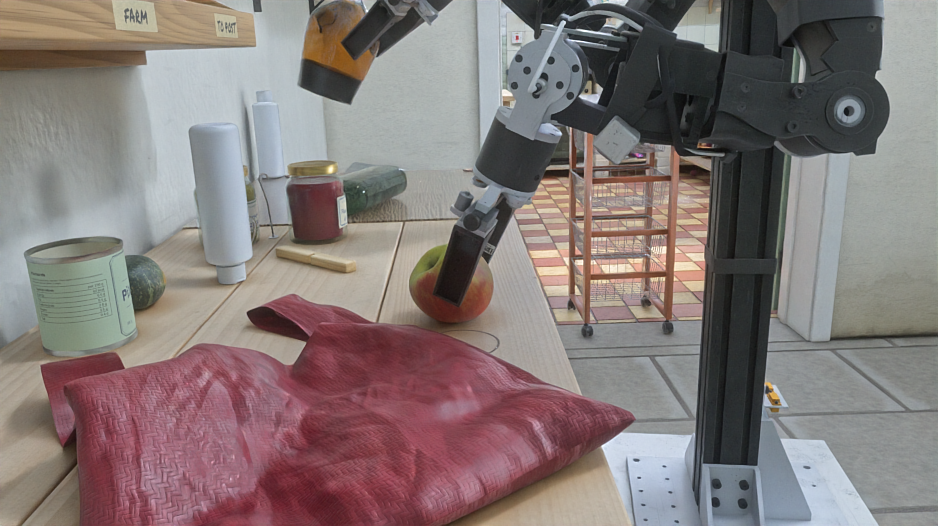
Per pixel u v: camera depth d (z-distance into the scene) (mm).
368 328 581
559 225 4490
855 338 2657
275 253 933
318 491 392
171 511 388
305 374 555
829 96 543
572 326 2850
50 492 431
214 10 806
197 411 437
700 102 565
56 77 781
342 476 392
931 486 1763
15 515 406
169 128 1086
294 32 1981
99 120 872
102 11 546
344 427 447
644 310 2997
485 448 399
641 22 536
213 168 764
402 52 2342
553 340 625
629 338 2715
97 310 622
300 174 946
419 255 902
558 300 3150
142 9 616
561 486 416
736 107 546
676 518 873
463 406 461
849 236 2537
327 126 2401
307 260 877
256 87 1577
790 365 2446
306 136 2093
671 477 956
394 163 2438
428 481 376
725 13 753
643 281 2966
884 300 2603
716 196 791
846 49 547
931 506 1690
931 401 2173
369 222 1085
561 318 2938
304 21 2122
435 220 1086
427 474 381
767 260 782
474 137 2419
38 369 600
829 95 542
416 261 876
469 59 2351
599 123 579
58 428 485
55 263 601
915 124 2435
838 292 2592
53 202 766
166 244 996
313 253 880
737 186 776
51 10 476
